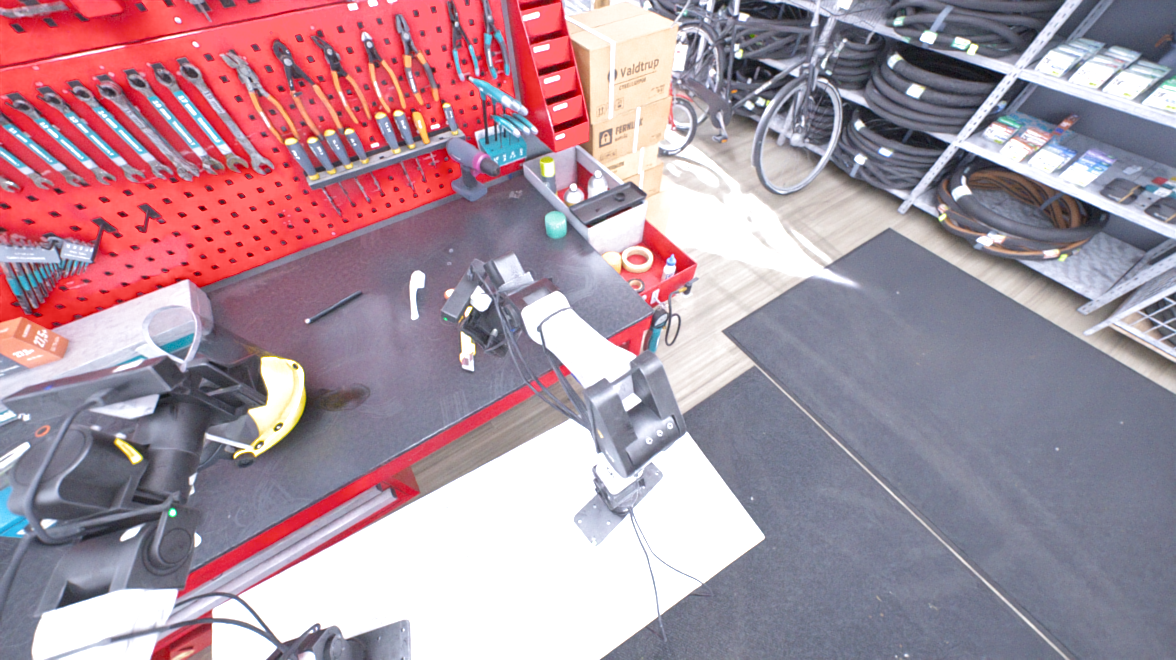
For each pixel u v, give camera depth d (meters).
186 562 0.375
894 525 1.482
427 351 0.909
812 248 2.371
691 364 1.917
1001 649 1.268
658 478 0.766
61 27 0.640
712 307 2.122
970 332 1.984
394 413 0.820
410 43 0.875
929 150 2.261
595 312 0.966
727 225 2.509
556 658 0.619
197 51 0.738
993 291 2.136
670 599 0.661
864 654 1.267
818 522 1.494
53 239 0.803
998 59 1.895
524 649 0.627
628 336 0.994
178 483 0.392
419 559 0.703
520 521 0.736
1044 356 1.894
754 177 2.805
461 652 0.626
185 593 0.708
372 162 1.009
